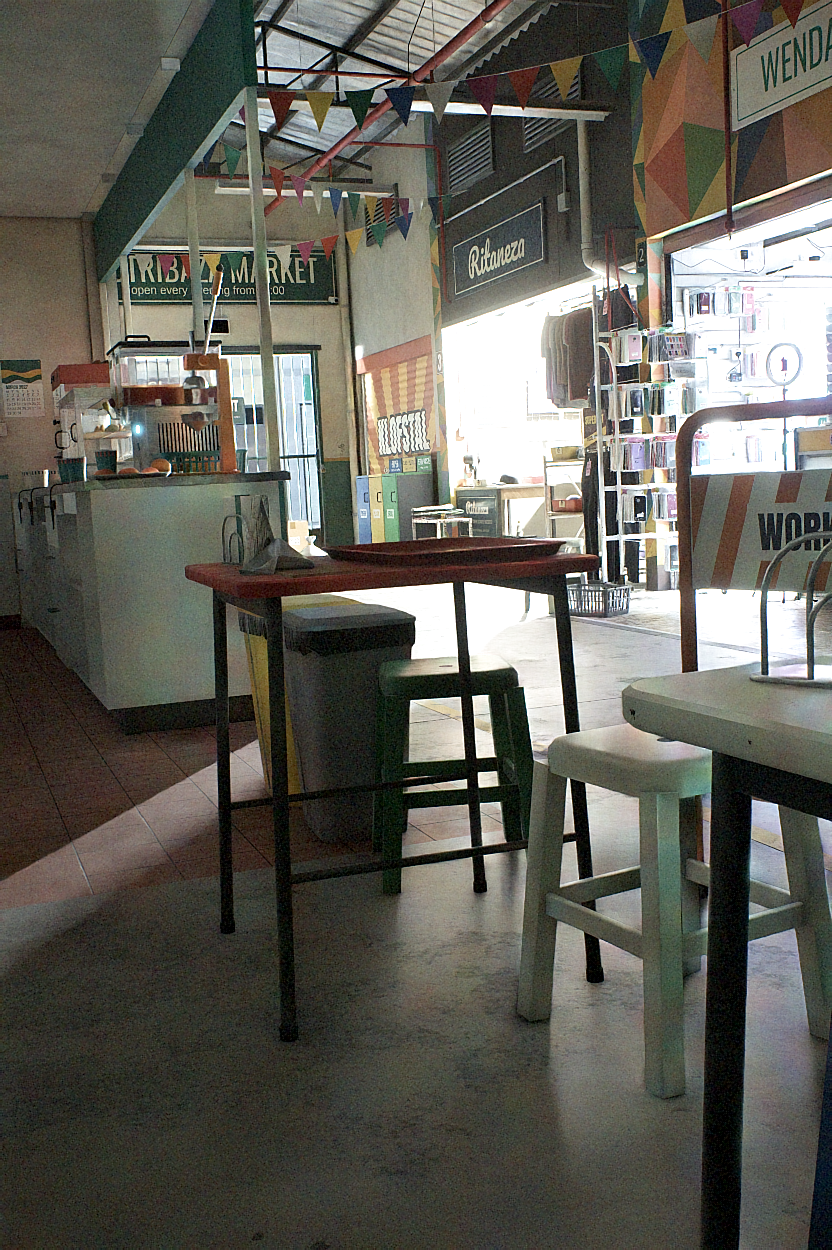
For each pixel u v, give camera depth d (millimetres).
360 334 14561
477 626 7438
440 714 4698
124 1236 1485
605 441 9595
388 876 2662
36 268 8576
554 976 2188
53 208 8321
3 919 2640
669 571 9013
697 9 7967
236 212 14380
